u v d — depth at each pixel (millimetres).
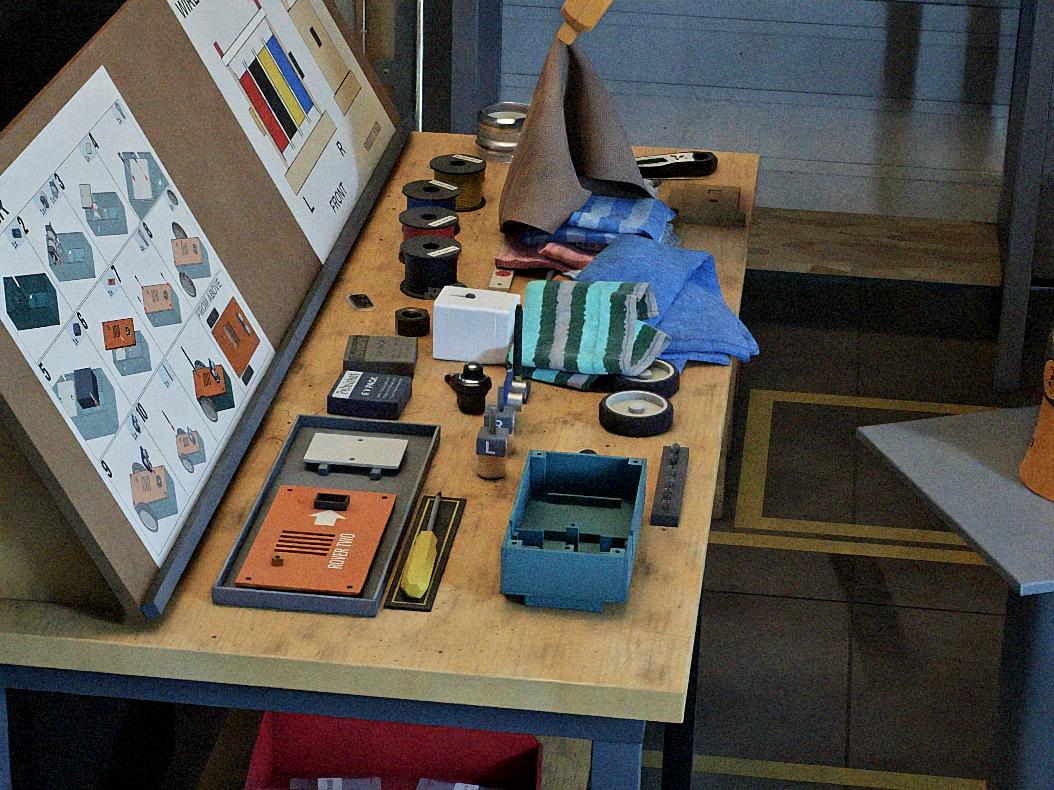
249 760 3014
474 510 2177
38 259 2053
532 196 2627
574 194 2643
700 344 2455
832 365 4633
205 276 2333
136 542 2011
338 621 2002
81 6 2618
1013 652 2579
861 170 4928
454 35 4408
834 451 4315
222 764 3005
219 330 2313
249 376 2332
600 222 2639
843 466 4265
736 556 3973
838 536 4041
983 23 4792
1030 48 4309
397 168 2931
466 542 2125
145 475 2069
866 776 3427
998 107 4848
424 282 2585
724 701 3589
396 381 2363
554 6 4879
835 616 3812
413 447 2275
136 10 2440
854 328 4788
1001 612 3836
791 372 4601
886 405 4484
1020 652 2567
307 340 2488
